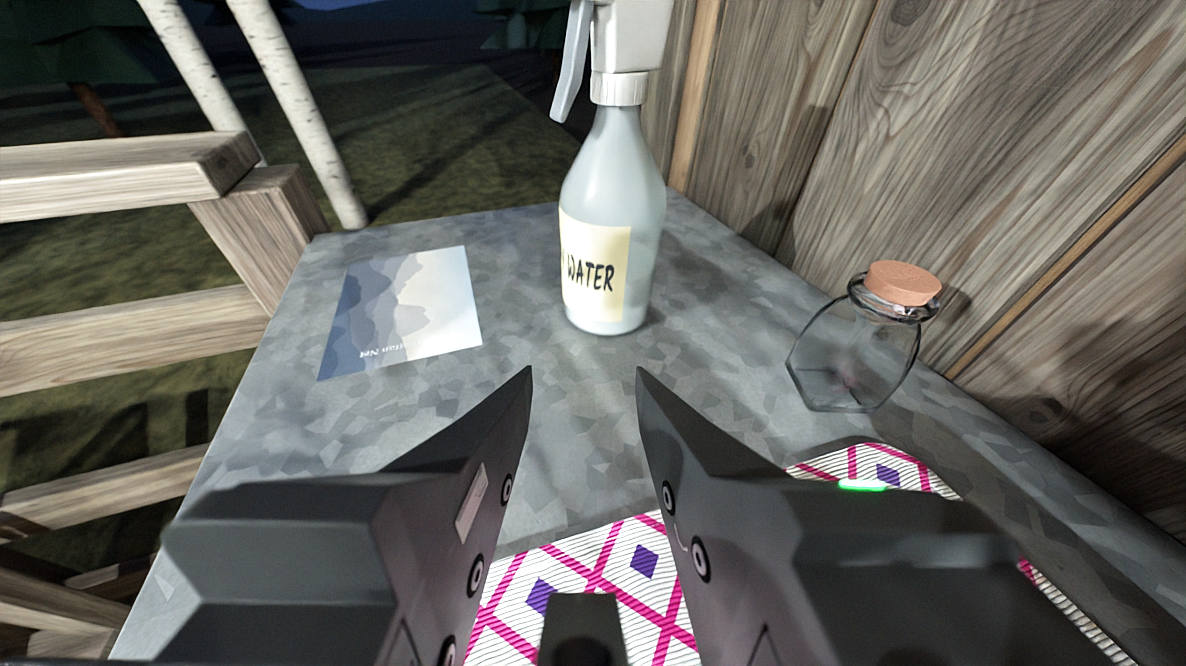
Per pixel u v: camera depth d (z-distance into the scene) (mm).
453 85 6973
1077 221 203
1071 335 214
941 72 244
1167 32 166
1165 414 188
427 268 395
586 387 270
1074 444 222
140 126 4543
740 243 436
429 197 2759
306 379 276
